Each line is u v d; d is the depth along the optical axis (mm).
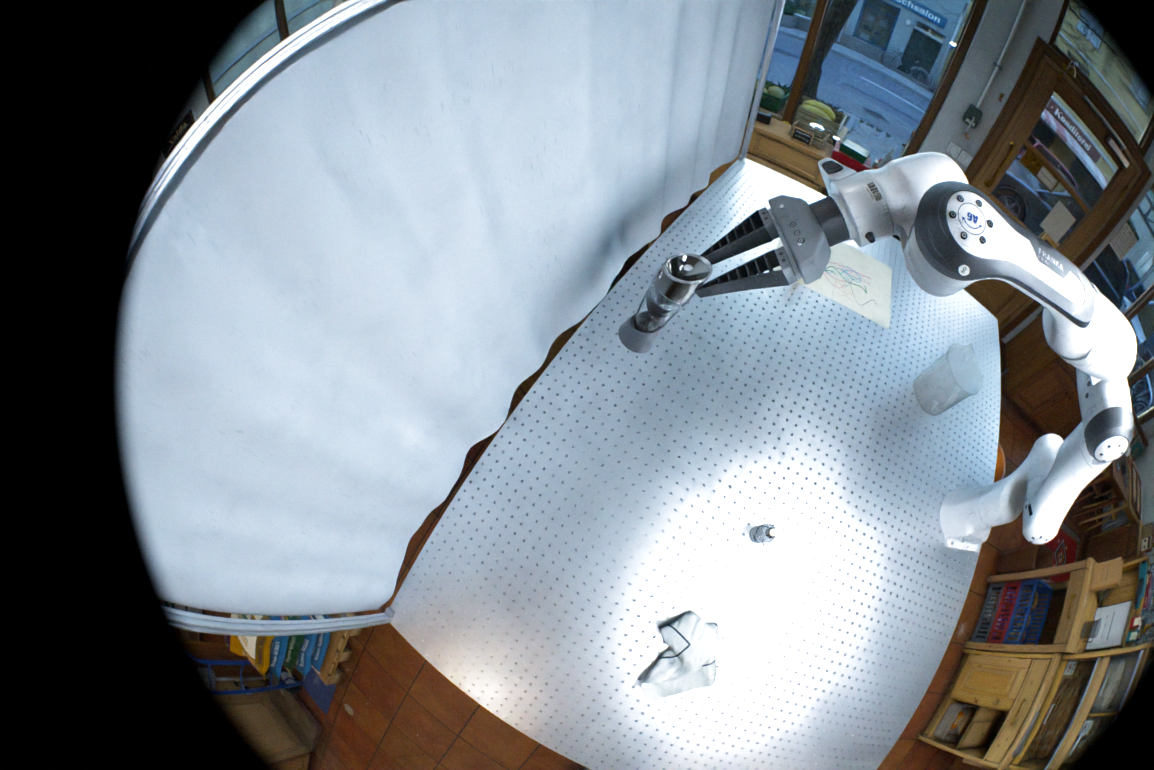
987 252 224
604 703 530
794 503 749
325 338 287
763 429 816
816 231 379
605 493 729
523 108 372
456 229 408
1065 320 210
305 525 312
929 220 255
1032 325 1783
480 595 602
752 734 507
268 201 136
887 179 326
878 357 933
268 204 137
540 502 706
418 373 464
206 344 111
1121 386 196
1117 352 176
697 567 679
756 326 932
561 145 479
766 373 877
